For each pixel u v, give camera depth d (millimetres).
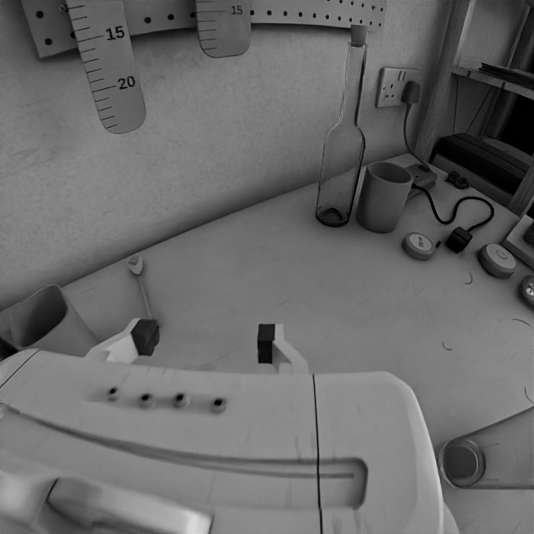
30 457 66
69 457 69
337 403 90
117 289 352
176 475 68
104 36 183
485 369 251
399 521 51
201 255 394
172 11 216
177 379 102
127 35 193
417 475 61
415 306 319
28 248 307
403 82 484
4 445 67
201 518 54
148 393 92
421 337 288
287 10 271
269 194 509
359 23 329
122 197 351
